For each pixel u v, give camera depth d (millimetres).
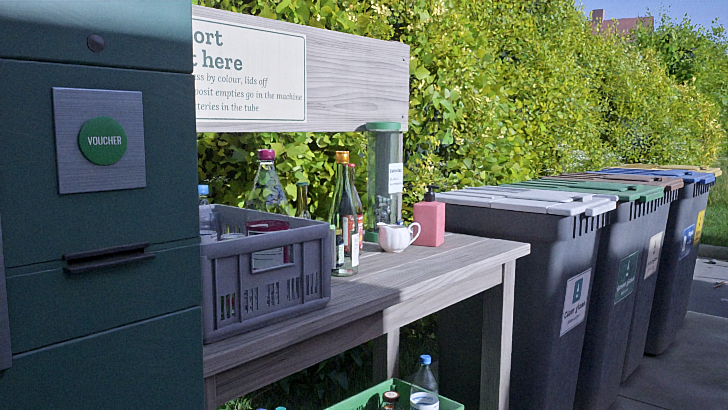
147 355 574
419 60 3018
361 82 1794
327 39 1663
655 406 2566
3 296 464
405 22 3098
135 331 562
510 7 4872
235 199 2472
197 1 2456
